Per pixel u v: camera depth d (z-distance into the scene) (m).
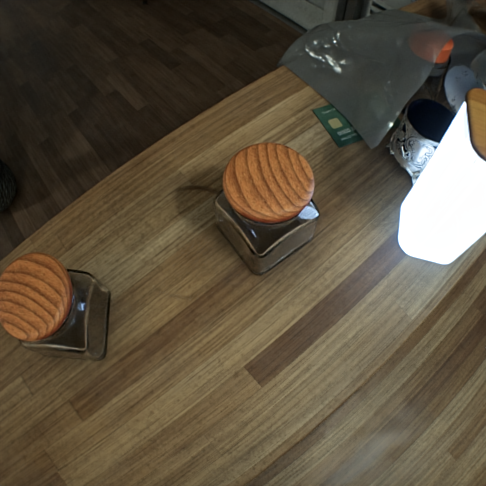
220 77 1.857
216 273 0.354
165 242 0.365
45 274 0.258
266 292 0.347
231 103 0.425
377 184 0.386
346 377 0.319
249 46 1.946
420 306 0.340
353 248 0.361
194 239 0.366
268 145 0.295
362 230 0.368
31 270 0.259
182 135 0.409
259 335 0.333
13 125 1.788
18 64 1.976
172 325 0.337
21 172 1.675
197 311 0.341
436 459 0.425
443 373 0.468
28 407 0.306
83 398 0.312
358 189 0.384
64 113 1.798
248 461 0.294
